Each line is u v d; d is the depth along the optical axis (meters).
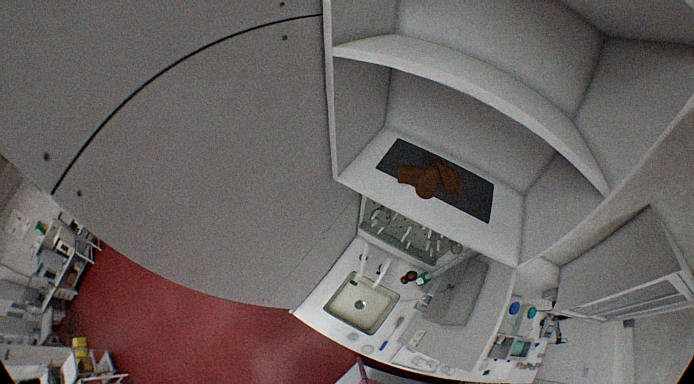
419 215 0.516
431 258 0.981
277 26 0.226
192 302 1.430
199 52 0.151
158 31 0.082
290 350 1.279
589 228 0.261
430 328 0.625
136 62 0.078
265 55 0.242
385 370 1.093
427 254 1.001
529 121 0.187
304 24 0.264
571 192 0.219
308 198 0.560
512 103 0.202
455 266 0.675
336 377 1.043
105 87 0.051
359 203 1.072
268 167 0.367
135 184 0.128
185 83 0.157
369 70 0.481
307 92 0.366
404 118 0.706
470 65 0.311
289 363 1.142
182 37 0.117
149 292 1.215
